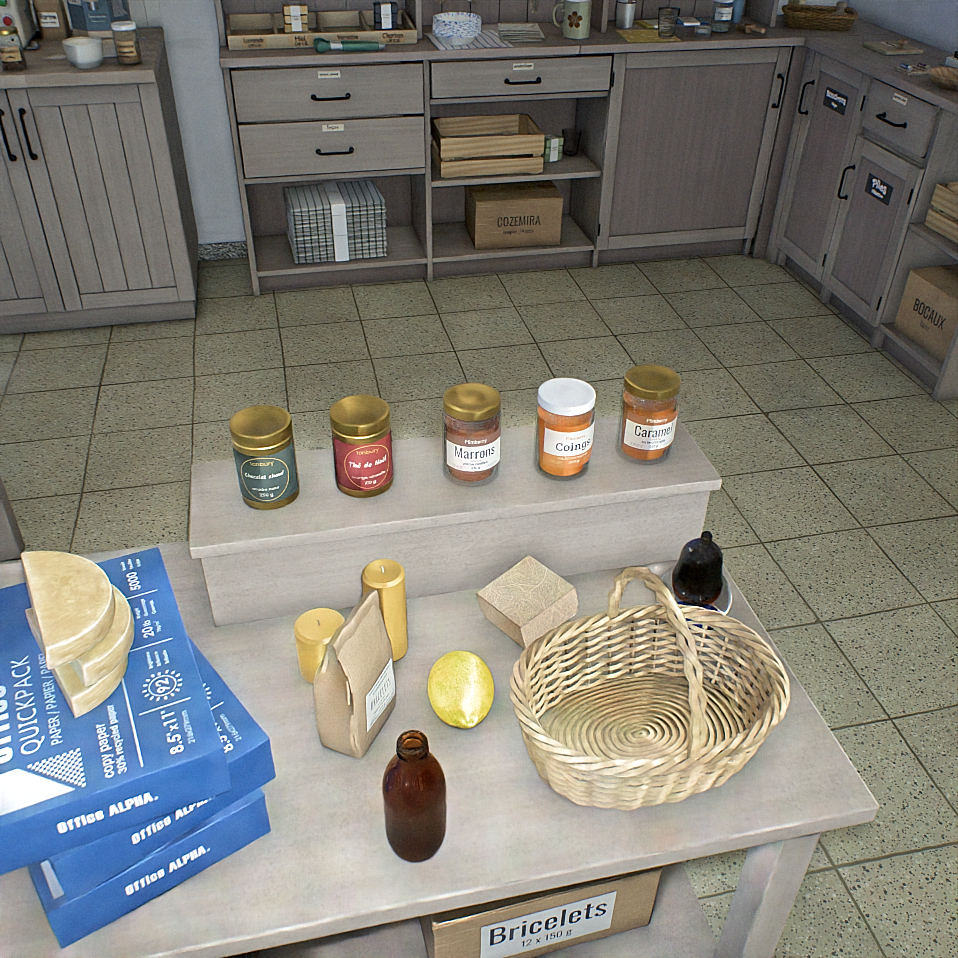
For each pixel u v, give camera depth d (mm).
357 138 3402
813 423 3004
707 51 3498
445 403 1163
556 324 3529
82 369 3215
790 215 3820
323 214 3600
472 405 1159
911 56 3288
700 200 3858
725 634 1092
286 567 1170
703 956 1392
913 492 2717
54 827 797
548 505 1196
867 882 1747
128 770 814
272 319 3531
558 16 3670
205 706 871
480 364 3279
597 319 3566
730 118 3679
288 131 3336
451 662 1066
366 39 3298
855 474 2784
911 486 2740
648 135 3646
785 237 3876
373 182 3802
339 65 3260
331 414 1147
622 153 3665
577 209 4038
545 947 1381
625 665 1130
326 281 3758
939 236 3043
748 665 1079
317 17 3409
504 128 3812
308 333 3445
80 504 2620
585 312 3612
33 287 3267
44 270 3235
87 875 843
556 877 941
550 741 945
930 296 3129
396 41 3323
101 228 3201
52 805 785
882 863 1778
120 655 872
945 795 1900
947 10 3368
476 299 3690
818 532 2565
